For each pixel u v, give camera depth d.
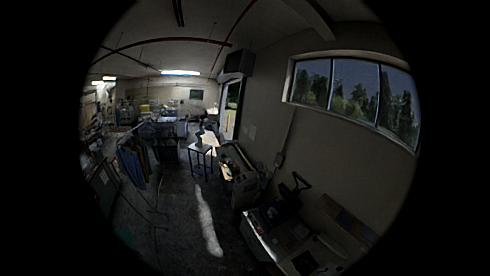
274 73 1.407
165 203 1.144
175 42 1.203
